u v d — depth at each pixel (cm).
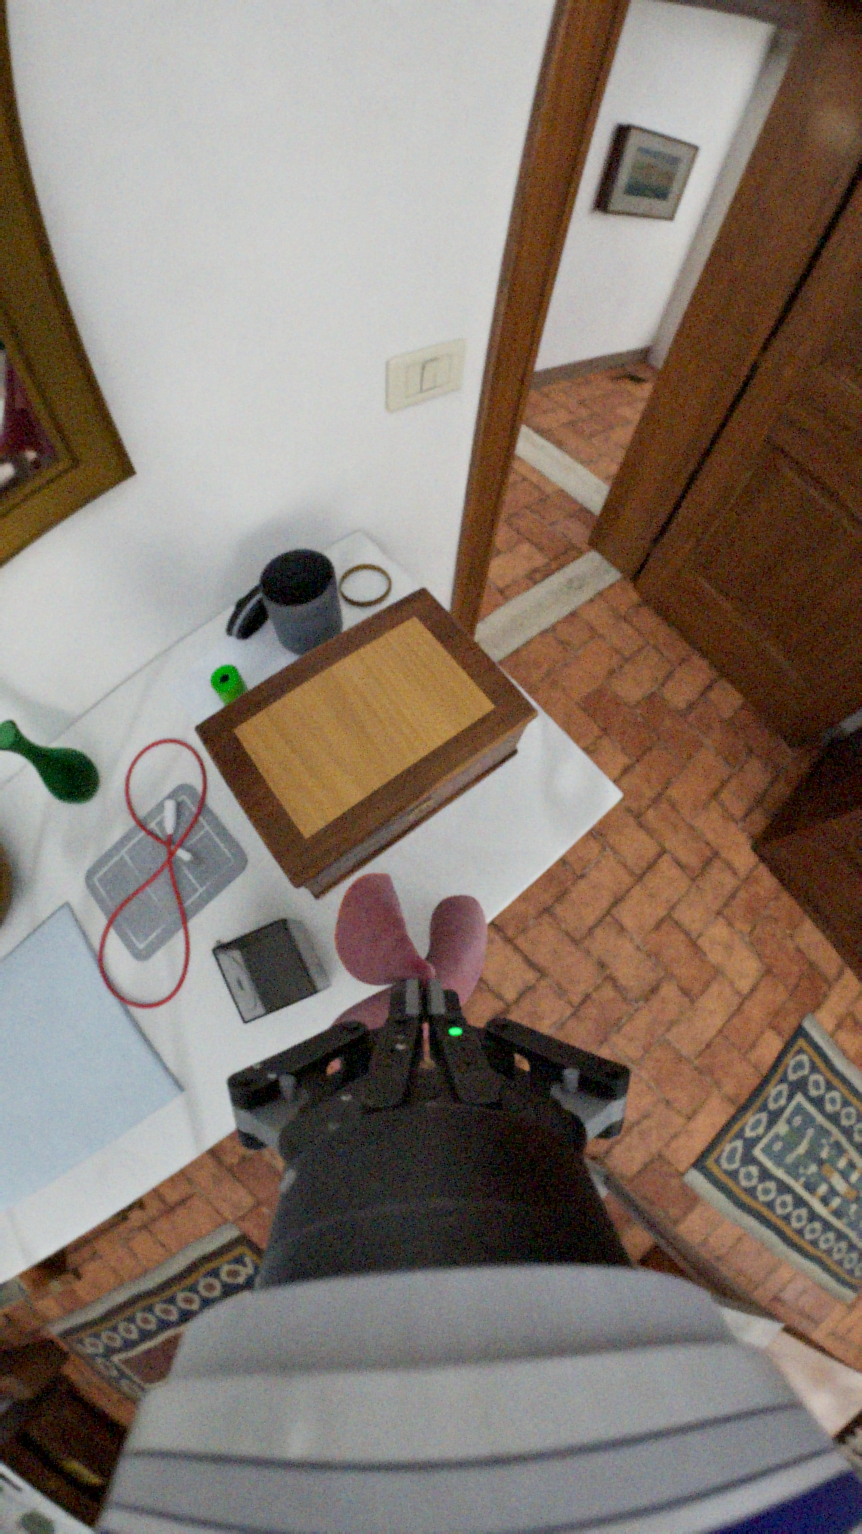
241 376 37.7
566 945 144.8
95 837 50.9
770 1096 133.9
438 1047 17.7
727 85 76.6
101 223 16.4
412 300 41.8
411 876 54.9
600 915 148.9
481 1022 134.6
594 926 147.7
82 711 55.3
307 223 27.2
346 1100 12.8
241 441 44.3
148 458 37.9
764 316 86.5
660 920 150.6
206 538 51.6
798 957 151.5
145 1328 79.1
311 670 48.3
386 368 48.3
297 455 51.3
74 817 51.1
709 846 160.6
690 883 155.6
